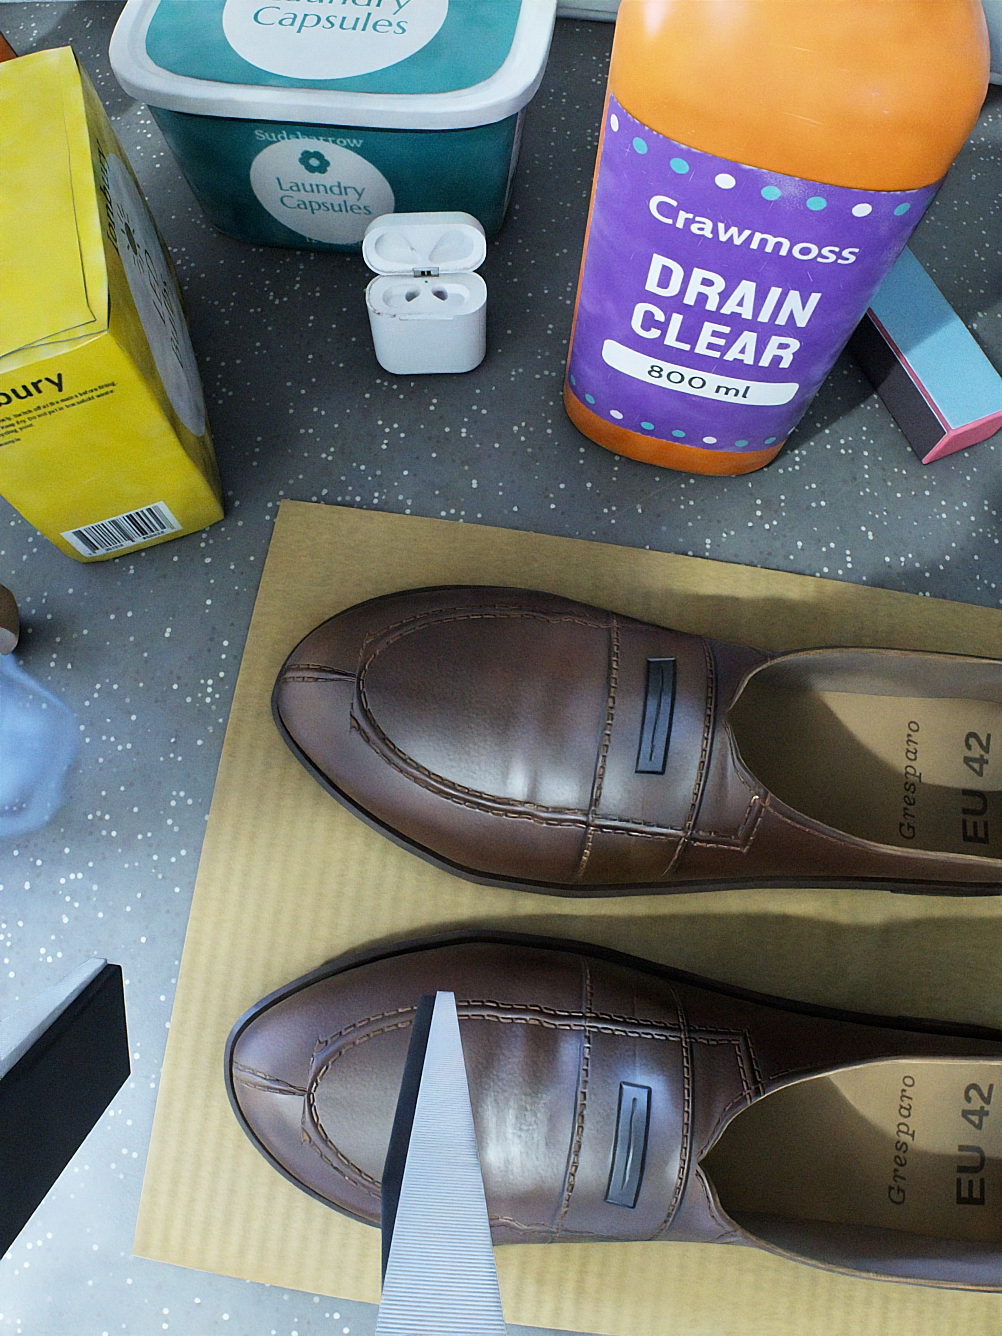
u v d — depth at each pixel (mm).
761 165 191
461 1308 52
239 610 320
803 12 159
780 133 181
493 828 264
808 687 289
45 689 309
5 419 228
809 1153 251
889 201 195
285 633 315
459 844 271
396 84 282
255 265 364
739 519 337
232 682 312
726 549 333
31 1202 75
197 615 319
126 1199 261
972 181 396
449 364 340
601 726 253
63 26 409
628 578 325
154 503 297
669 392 288
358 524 327
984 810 278
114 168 260
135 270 256
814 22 160
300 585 320
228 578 323
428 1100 76
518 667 268
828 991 286
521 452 341
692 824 239
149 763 303
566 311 361
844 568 333
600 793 250
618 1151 215
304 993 259
